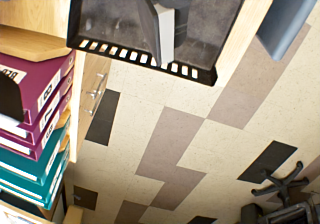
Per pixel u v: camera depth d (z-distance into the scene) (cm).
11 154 66.3
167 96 158.8
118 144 196.7
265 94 149.6
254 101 154.4
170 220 294.7
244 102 155.9
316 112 154.4
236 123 169.2
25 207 91.2
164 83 152.0
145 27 9.0
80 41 51.8
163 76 148.6
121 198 263.3
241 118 165.6
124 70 148.0
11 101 8.9
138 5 8.4
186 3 6.3
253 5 45.4
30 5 48.4
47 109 57.1
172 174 218.9
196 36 51.8
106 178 236.1
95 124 183.3
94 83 101.6
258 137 177.0
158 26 7.1
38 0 47.6
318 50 122.0
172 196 248.0
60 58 60.0
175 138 185.3
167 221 298.0
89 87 92.7
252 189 228.0
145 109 168.1
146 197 254.9
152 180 229.1
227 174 212.7
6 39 54.0
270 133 173.0
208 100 157.8
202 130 176.9
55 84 58.0
